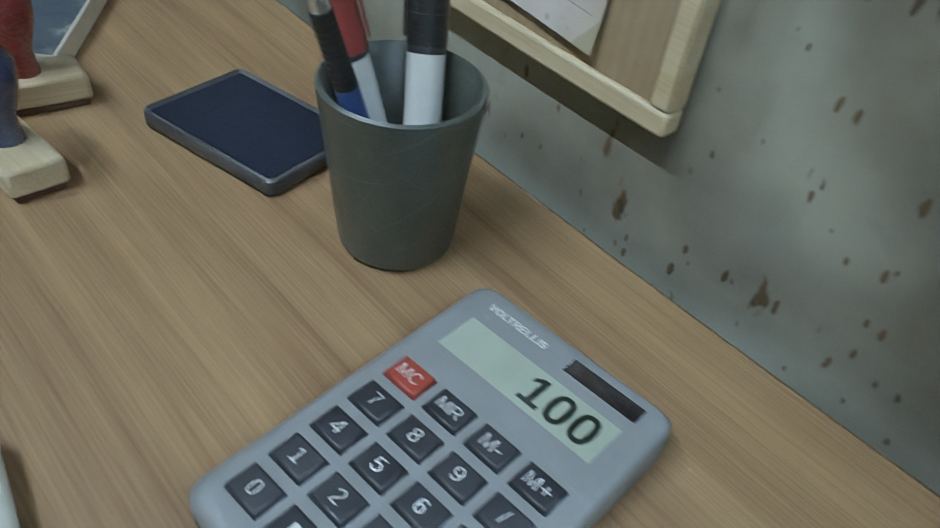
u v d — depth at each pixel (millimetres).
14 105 376
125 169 411
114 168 411
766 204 350
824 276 342
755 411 336
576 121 418
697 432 324
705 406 335
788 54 318
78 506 276
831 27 302
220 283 358
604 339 357
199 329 337
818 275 344
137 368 320
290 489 272
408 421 290
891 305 325
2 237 366
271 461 279
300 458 277
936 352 320
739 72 336
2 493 262
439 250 375
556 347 323
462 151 334
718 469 312
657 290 386
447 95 368
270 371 325
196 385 316
